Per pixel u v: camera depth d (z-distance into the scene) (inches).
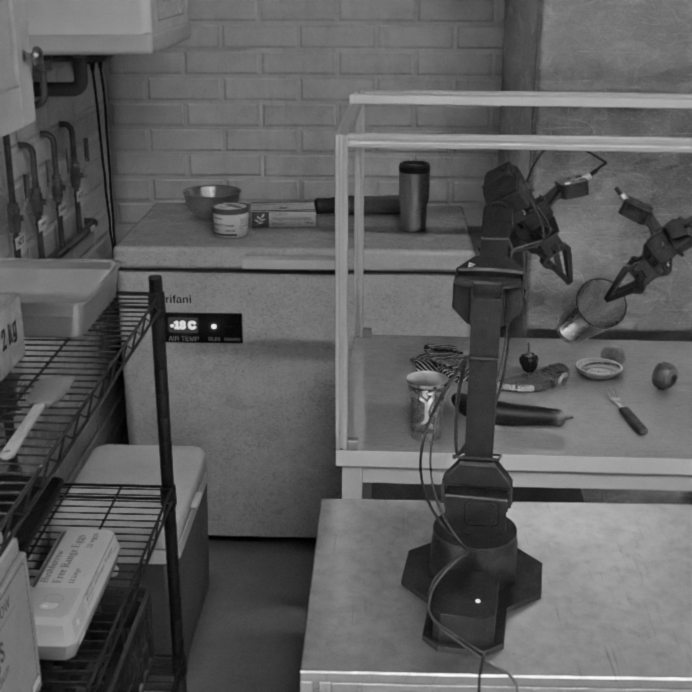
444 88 124.40
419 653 56.91
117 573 92.62
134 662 81.52
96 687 62.33
